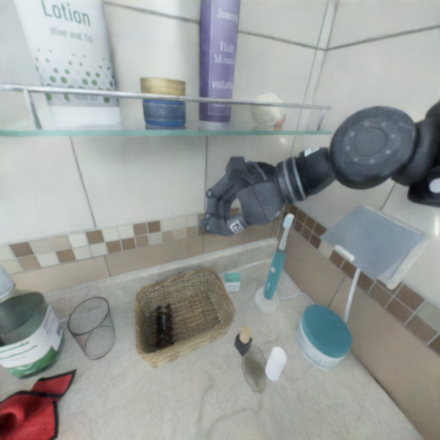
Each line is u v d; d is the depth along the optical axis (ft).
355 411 1.112
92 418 1.023
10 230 1.095
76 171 1.087
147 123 0.849
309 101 1.462
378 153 0.599
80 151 1.050
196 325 1.450
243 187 0.841
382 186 1.101
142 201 1.317
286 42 1.208
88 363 1.225
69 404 1.063
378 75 1.058
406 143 0.564
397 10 0.953
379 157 0.596
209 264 1.785
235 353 1.325
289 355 1.336
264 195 0.828
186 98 0.757
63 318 1.437
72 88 0.621
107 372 1.193
